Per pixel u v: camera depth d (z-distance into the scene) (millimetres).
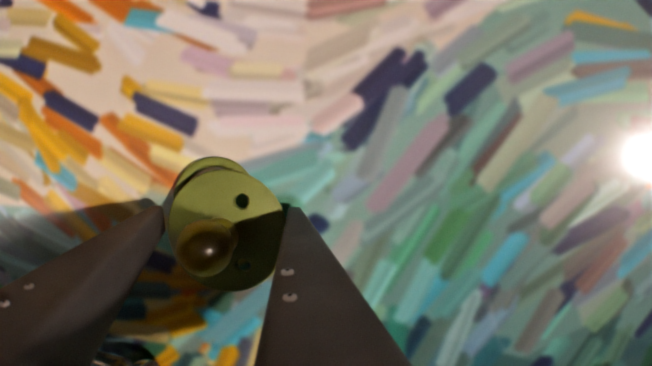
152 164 178
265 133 172
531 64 158
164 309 185
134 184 180
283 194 174
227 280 170
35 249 189
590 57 156
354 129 168
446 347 175
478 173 165
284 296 104
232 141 173
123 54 173
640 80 154
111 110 177
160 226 163
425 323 175
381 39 163
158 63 172
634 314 166
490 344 173
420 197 169
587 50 155
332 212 173
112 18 172
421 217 170
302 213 158
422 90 164
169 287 184
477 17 158
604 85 156
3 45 179
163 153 177
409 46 162
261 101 170
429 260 171
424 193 168
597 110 158
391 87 165
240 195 176
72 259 120
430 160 167
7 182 186
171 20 170
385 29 162
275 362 82
